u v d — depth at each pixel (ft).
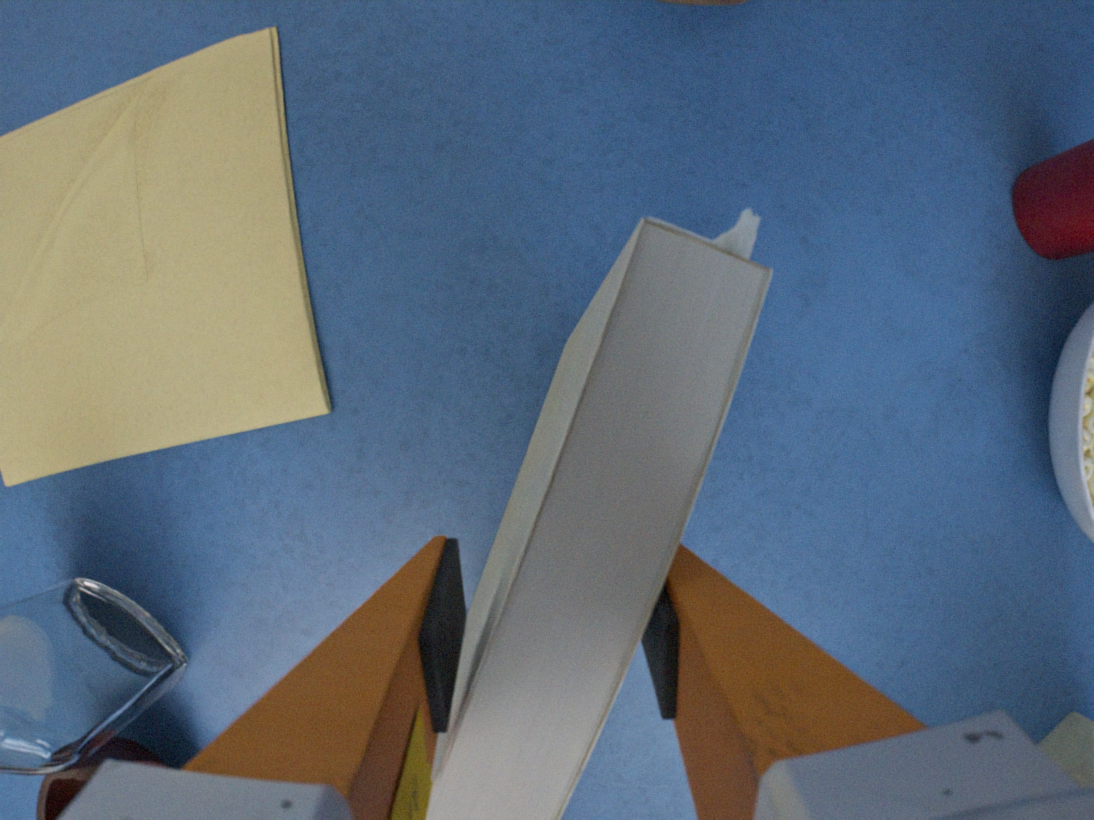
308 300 0.957
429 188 0.962
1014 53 0.949
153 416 0.947
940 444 0.966
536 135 0.959
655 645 0.293
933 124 0.954
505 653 0.283
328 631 0.976
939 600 0.971
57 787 0.841
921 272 0.960
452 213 0.962
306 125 0.960
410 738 0.236
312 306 0.966
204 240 0.943
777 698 0.189
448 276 0.964
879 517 0.969
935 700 0.975
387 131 0.960
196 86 0.937
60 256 0.946
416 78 0.958
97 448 0.951
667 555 0.281
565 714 0.283
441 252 0.964
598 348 0.277
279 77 0.948
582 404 0.280
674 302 0.279
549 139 0.959
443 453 0.970
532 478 0.439
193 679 0.980
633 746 0.978
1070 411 0.787
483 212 0.962
